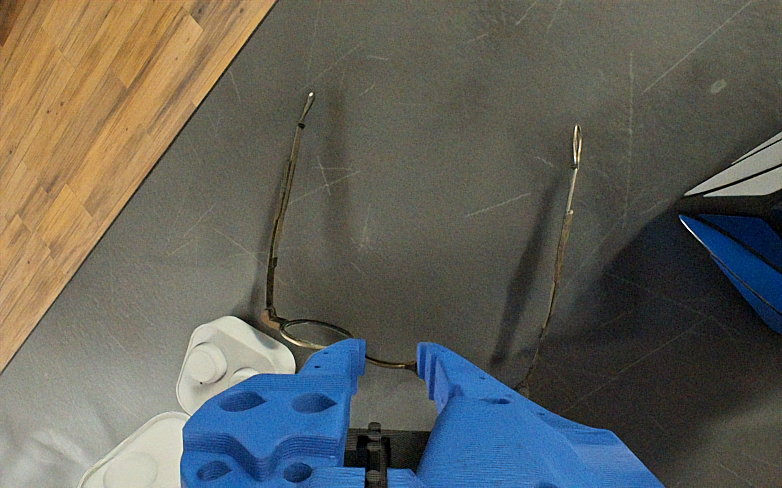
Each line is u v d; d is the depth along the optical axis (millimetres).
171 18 1078
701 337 138
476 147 153
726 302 135
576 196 145
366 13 160
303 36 170
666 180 136
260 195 185
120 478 165
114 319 224
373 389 179
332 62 167
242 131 184
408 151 162
